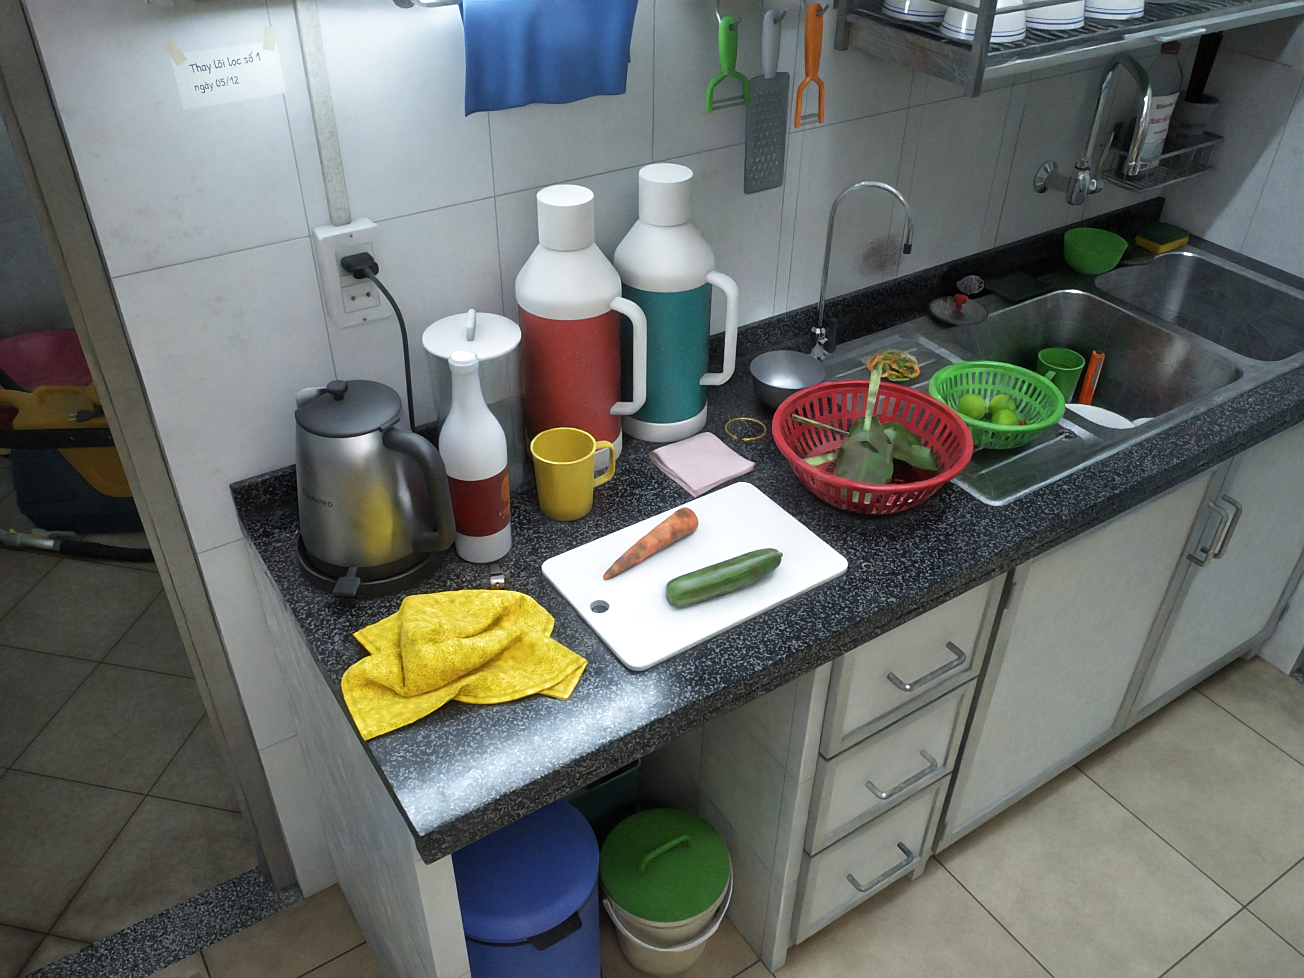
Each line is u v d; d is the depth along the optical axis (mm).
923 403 1579
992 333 2000
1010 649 1679
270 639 1601
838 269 1879
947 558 1418
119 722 2258
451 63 1310
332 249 1307
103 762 2174
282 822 1810
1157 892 1987
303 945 1869
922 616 1464
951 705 1663
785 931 1786
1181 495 1744
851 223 1838
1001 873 2012
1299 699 2379
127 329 1257
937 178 1901
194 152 1199
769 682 1279
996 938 1907
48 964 1832
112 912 1911
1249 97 2103
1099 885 1996
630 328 1527
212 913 1914
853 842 1722
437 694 1190
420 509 1334
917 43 1489
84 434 2561
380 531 1299
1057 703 1908
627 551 1372
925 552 1427
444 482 1254
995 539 1452
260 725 1675
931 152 1859
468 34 1234
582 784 1170
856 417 1618
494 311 1527
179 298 1272
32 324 3419
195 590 1534
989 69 1459
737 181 1652
